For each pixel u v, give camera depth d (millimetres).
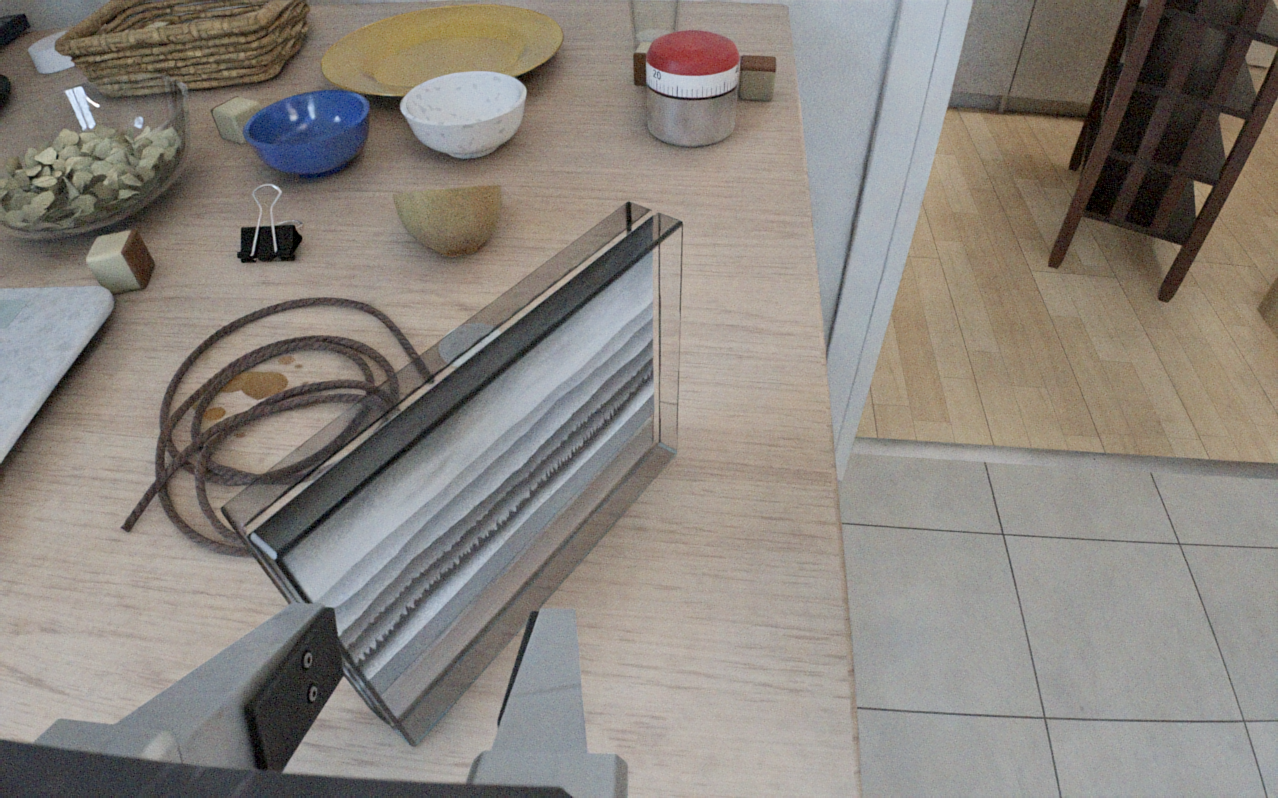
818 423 324
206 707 103
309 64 628
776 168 478
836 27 733
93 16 594
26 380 327
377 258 417
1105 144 1409
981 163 1973
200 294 399
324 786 69
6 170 448
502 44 627
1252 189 1905
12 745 70
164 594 269
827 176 855
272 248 414
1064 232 1570
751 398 335
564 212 446
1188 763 893
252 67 588
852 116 800
